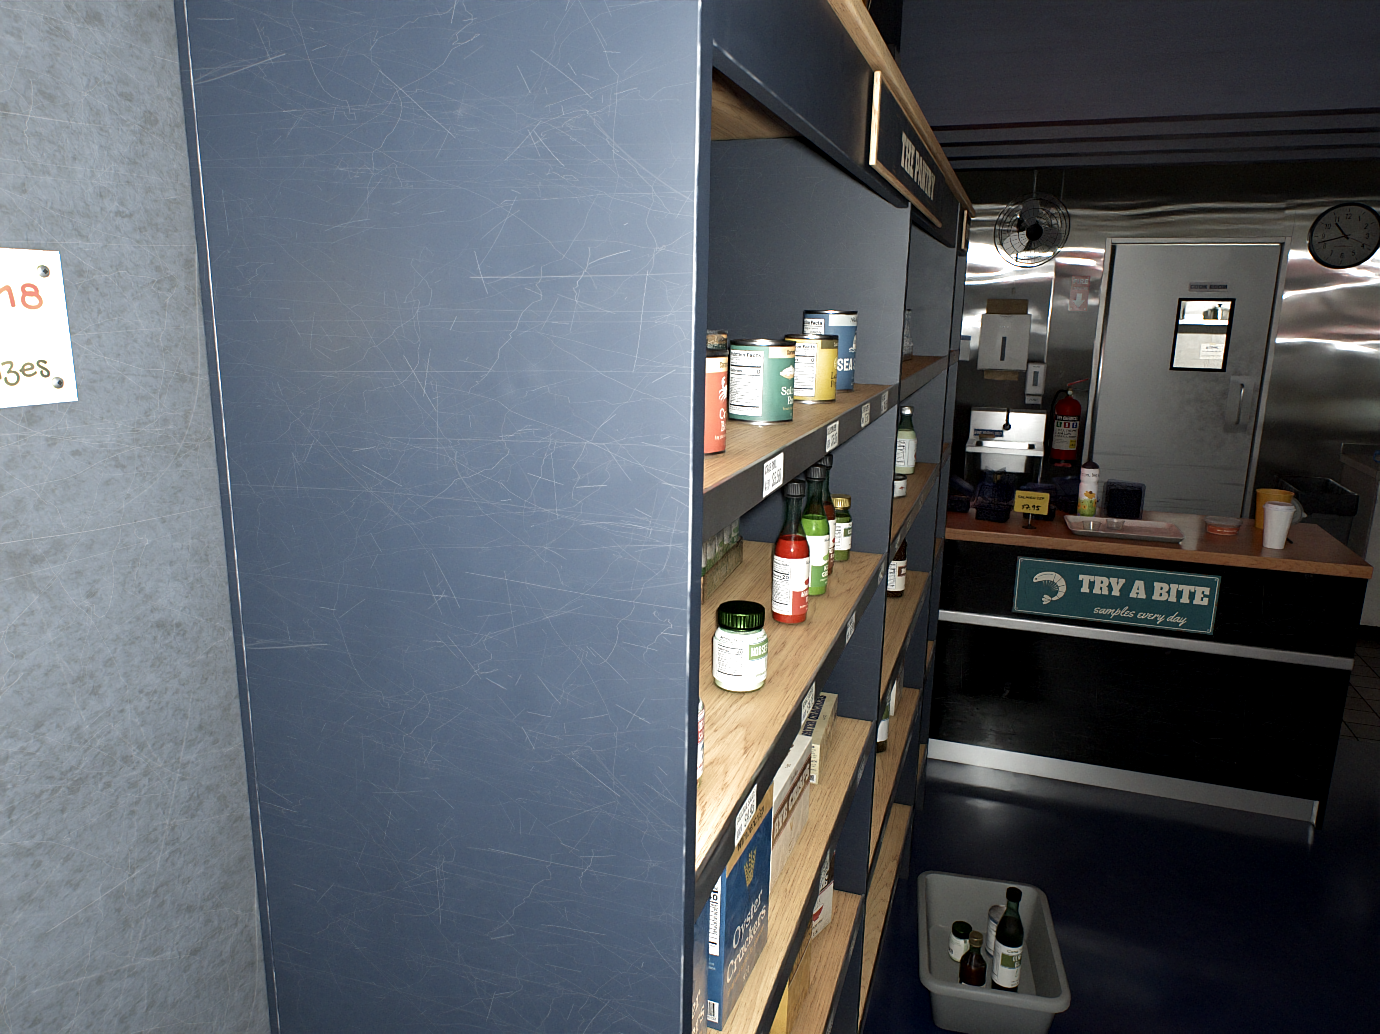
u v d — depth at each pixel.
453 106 0.574
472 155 0.577
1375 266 4.949
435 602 0.654
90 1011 0.639
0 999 0.579
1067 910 2.633
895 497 2.016
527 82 0.555
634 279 0.558
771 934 1.072
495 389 0.604
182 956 0.710
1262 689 3.037
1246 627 3.016
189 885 0.710
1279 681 3.016
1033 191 5.396
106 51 0.589
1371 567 2.849
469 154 0.577
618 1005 0.672
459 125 0.575
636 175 0.545
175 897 0.699
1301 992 2.331
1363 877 2.813
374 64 0.586
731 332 1.573
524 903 0.682
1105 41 3.396
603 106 0.543
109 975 0.651
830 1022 1.409
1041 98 3.501
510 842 0.675
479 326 0.599
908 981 2.344
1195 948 2.485
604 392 0.579
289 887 0.760
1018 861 2.862
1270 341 5.172
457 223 0.589
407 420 0.631
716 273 1.561
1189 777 3.168
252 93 0.620
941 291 2.397
